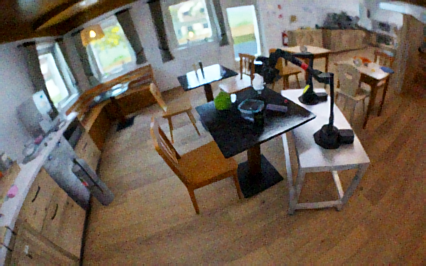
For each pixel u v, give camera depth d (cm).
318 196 128.8
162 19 325.6
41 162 107.5
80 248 110.9
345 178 132.7
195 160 137.4
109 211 159.7
